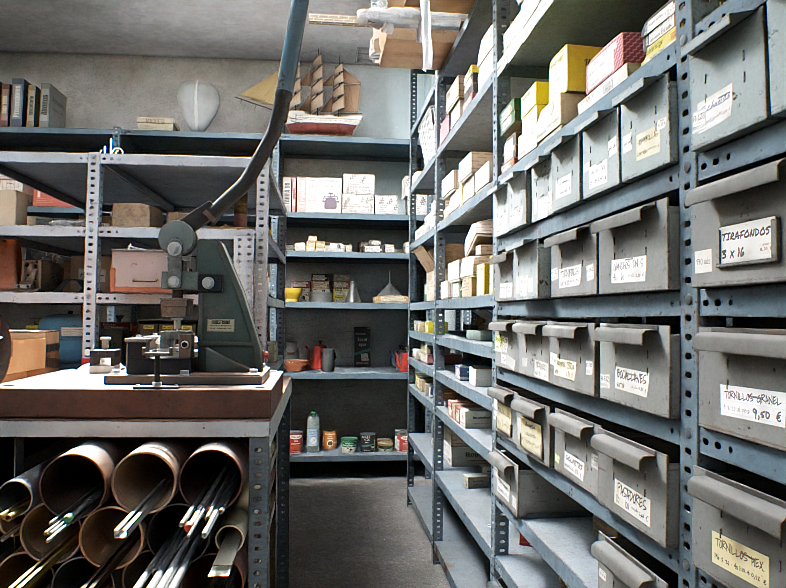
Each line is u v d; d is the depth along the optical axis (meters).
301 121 4.120
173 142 4.198
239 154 4.454
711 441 0.764
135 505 1.166
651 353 0.883
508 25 1.766
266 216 2.151
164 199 2.958
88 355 2.188
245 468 1.227
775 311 0.656
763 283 0.665
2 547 1.283
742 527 0.679
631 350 0.942
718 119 0.734
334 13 3.794
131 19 3.860
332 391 4.494
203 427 1.243
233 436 1.249
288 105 1.460
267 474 1.256
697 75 0.777
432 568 2.593
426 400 2.881
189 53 4.391
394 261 4.552
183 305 1.393
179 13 3.788
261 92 4.137
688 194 0.751
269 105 4.513
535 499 1.498
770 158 0.674
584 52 1.288
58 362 1.980
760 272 0.658
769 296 0.666
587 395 1.134
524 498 1.495
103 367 1.533
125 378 1.299
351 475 4.099
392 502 3.516
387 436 4.527
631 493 0.925
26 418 1.209
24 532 1.154
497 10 1.763
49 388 1.218
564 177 1.216
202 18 3.857
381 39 2.618
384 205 4.083
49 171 2.361
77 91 4.364
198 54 4.409
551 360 1.256
